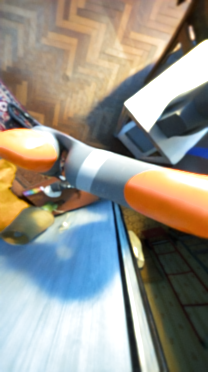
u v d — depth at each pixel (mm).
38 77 1003
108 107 1073
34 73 992
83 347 231
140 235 1839
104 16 822
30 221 617
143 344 209
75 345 238
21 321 324
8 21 862
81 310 291
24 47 921
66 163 207
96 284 338
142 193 146
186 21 551
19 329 307
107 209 784
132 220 1702
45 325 292
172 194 128
